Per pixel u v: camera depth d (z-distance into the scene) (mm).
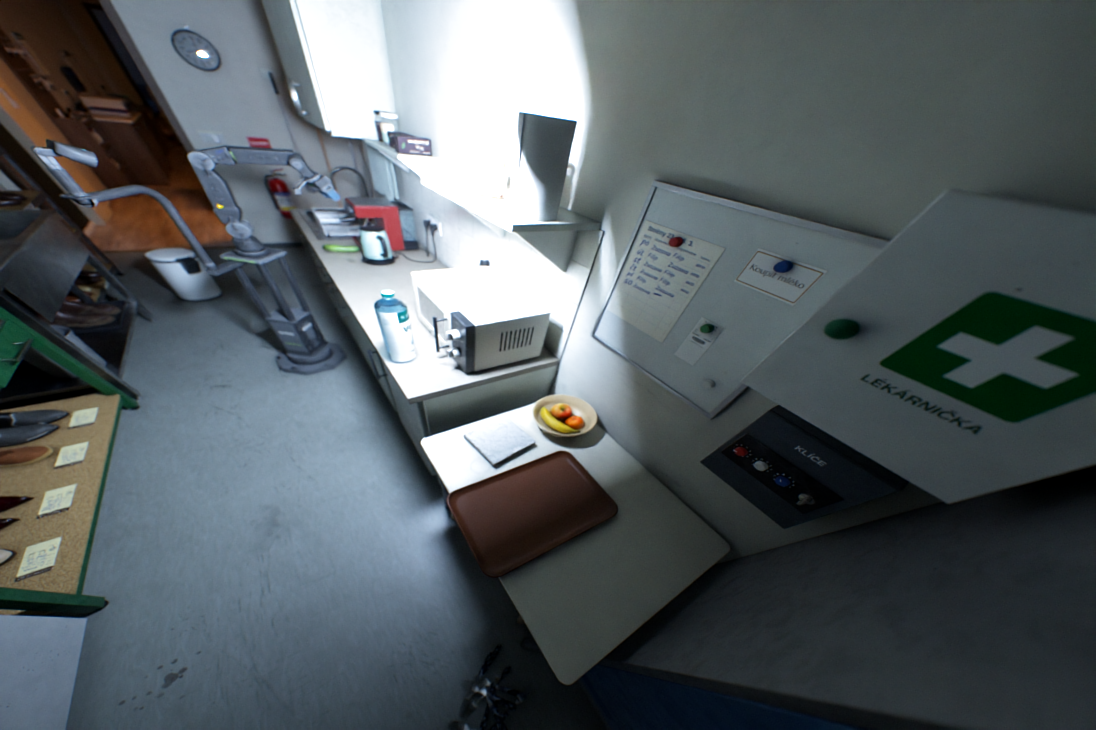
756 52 501
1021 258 306
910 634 314
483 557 798
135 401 1756
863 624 366
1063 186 350
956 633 286
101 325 1990
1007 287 318
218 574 1239
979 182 389
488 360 1107
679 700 544
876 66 417
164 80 2477
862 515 627
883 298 390
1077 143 336
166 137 6732
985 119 371
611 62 682
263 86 2729
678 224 688
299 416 1865
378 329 1264
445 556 1389
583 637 703
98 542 1270
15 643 845
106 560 1229
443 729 1006
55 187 3124
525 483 974
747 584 688
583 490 980
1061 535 318
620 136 728
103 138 4255
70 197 979
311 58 1358
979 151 382
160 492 1444
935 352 372
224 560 1277
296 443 1725
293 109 2910
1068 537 311
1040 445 338
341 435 1801
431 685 1078
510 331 1046
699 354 764
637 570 824
